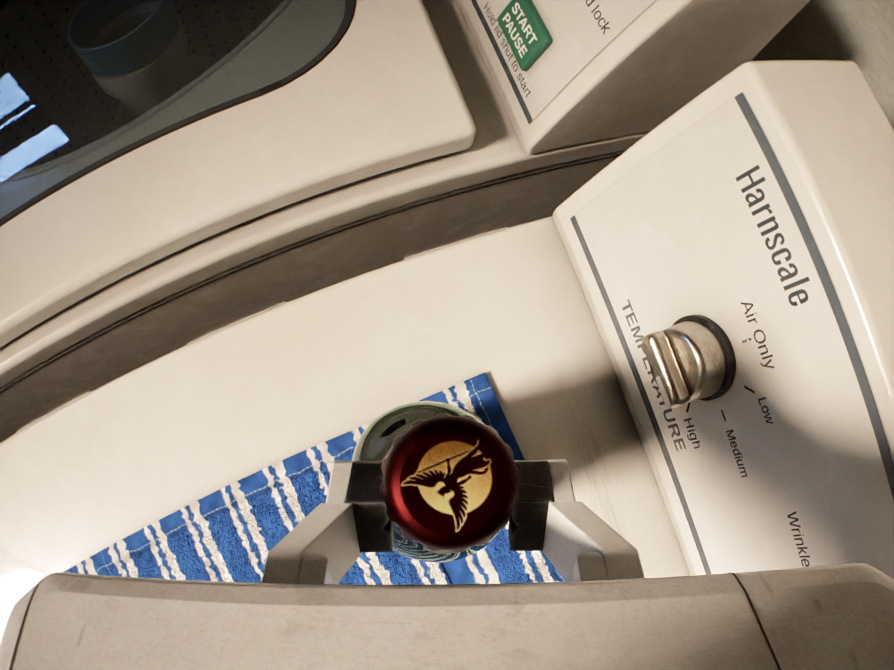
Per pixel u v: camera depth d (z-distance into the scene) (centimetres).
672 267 31.6
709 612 12.1
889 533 26.5
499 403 37.4
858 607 12.5
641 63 29.3
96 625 9.9
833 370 26.2
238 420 33.8
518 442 37.7
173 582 11.1
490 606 11.7
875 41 34.9
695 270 30.5
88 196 28.4
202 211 30.4
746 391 30.8
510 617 11.6
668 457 37.2
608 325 37.3
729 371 30.7
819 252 24.6
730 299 29.4
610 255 34.9
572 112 33.4
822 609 12.4
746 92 23.9
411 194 37.3
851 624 12.1
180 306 37.4
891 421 24.7
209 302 39.5
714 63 31.2
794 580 13.0
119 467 31.9
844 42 37.7
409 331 36.2
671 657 11.3
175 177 29.9
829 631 12.0
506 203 45.6
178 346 44.7
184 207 30.1
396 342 36.1
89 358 36.7
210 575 32.9
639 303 34.5
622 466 39.1
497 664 10.8
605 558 13.9
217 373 33.5
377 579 35.3
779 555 32.6
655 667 11.1
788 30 42.1
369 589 11.7
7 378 31.0
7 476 29.6
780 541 32.3
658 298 33.2
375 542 15.5
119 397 31.9
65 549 30.8
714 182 27.4
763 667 11.2
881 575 13.2
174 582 11.1
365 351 35.6
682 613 12.0
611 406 39.0
